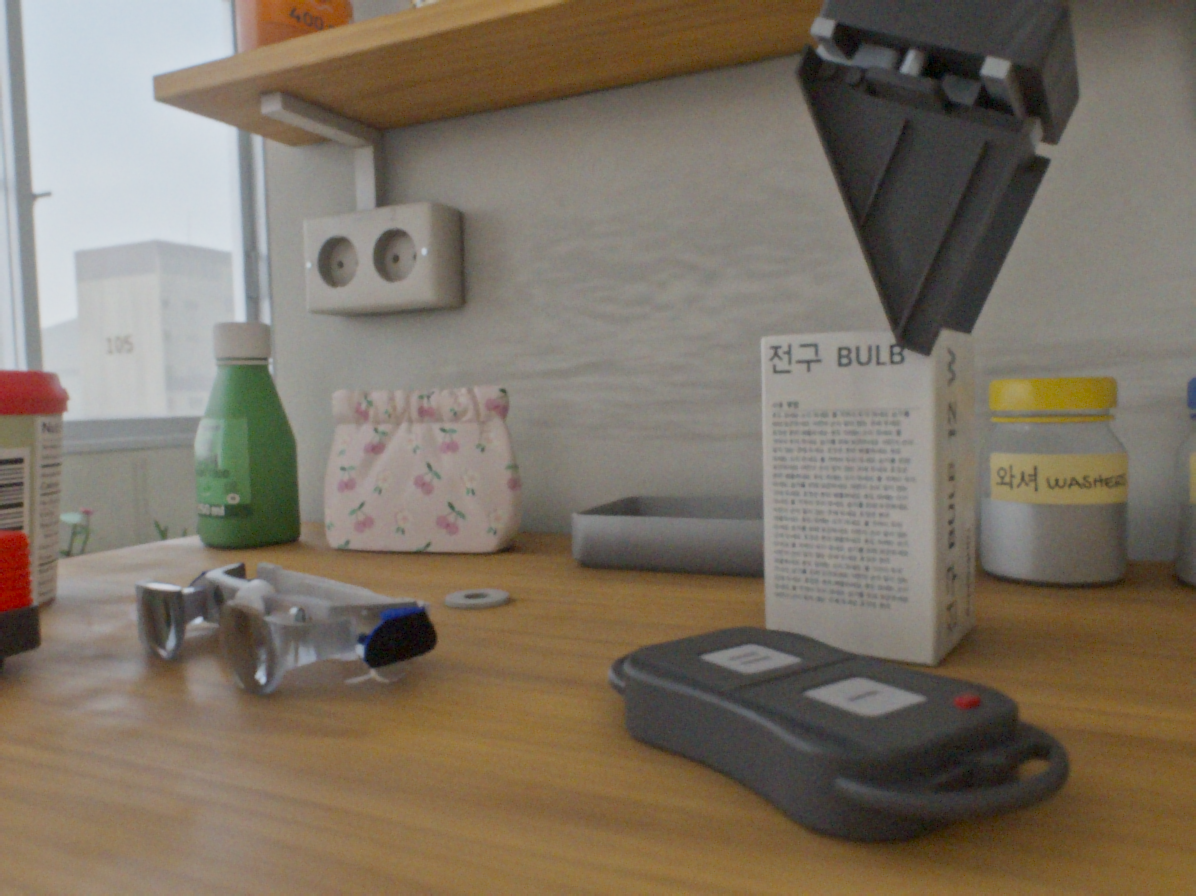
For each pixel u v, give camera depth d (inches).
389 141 26.84
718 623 14.52
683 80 22.84
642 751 9.35
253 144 99.95
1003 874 6.80
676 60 21.61
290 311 28.91
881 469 12.10
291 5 23.29
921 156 11.43
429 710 10.76
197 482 23.90
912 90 11.22
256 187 100.14
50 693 11.79
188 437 90.71
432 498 21.75
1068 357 19.51
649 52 21.06
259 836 7.71
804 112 21.59
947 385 12.22
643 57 21.36
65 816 8.19
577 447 24.76
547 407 25.09
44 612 16.60
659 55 21.26
